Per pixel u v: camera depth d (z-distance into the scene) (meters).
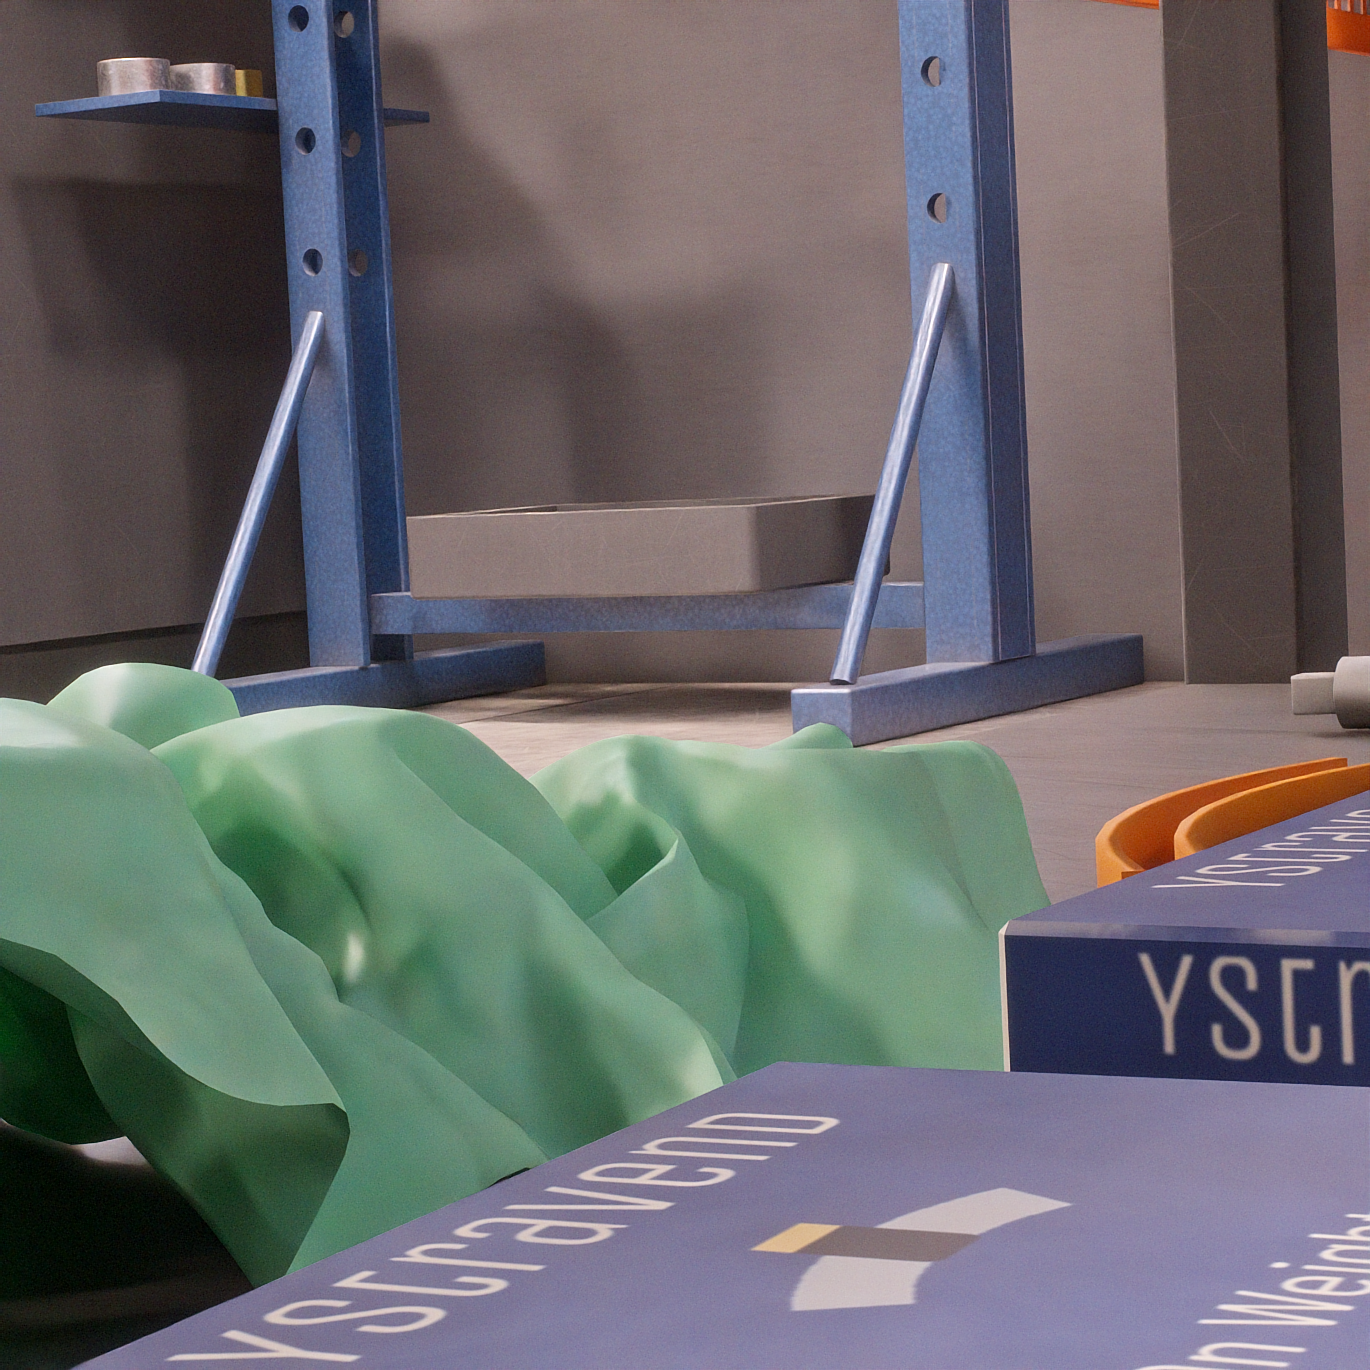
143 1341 0.215
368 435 3.538
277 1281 0.228
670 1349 0.206
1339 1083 0.313
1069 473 3.430
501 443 3.794
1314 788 0.838
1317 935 0.313
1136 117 3.356
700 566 3.149
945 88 3.067
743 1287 0.220
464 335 3.807
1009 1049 0.330
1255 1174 0.244
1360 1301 0.208
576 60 3.695
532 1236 0.237
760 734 3.059
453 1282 0.225
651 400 3.685
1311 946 0.313
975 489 3.088
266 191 3.807
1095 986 0.325
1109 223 3.382
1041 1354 0.201
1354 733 1.100
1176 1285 0.215
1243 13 1.287
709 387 3.645
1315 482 1.310
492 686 3.676
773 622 3.242
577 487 3.746
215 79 3.461
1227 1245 0.224
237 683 3.324
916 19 3.075
